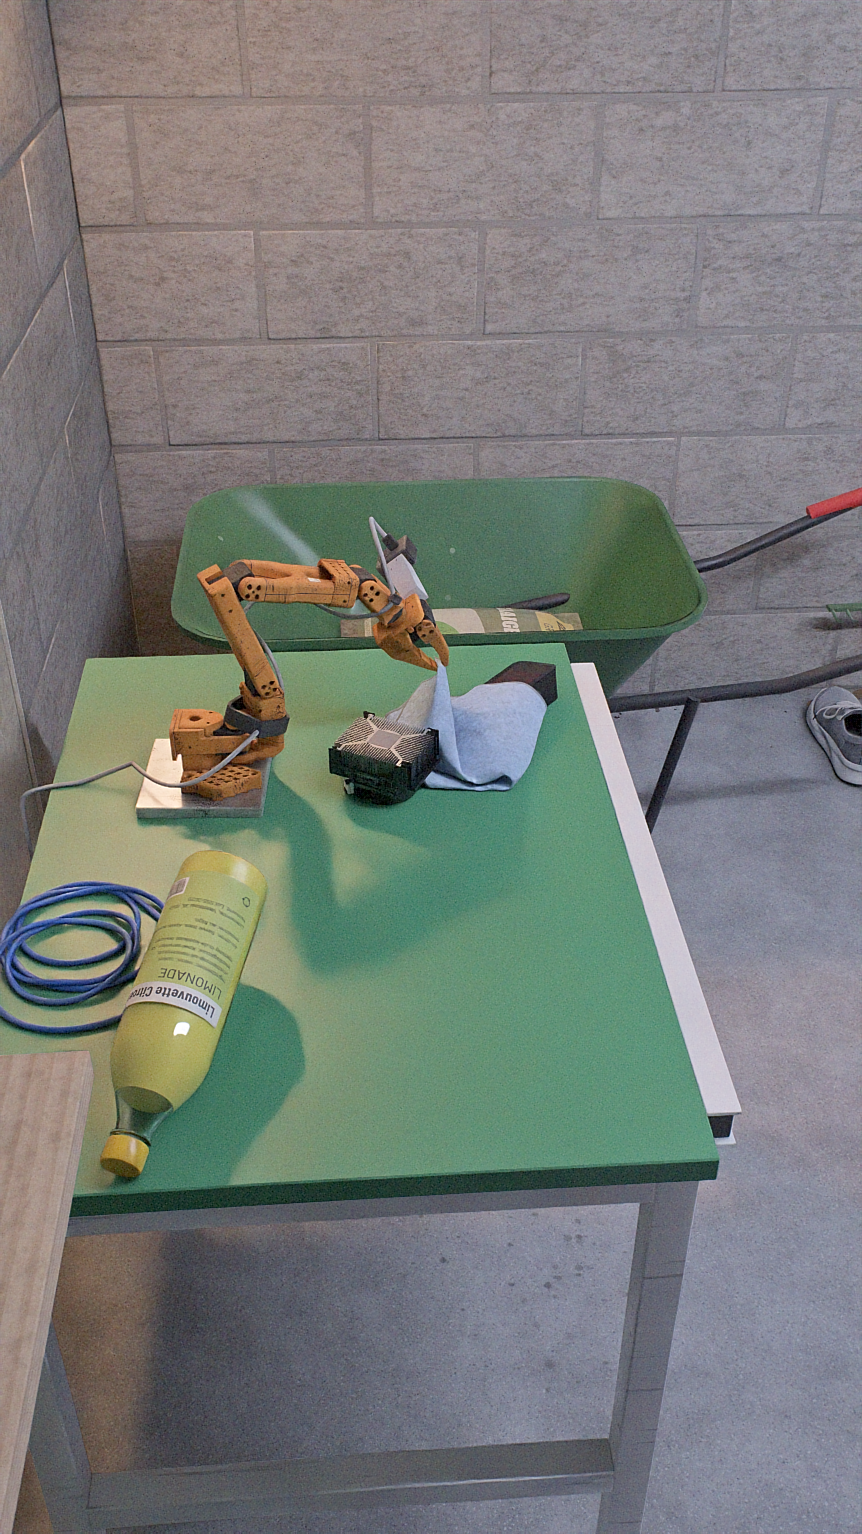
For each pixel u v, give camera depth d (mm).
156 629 2865
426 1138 1131
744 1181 1962
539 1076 1186
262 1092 1171
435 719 1542
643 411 2665
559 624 2527
